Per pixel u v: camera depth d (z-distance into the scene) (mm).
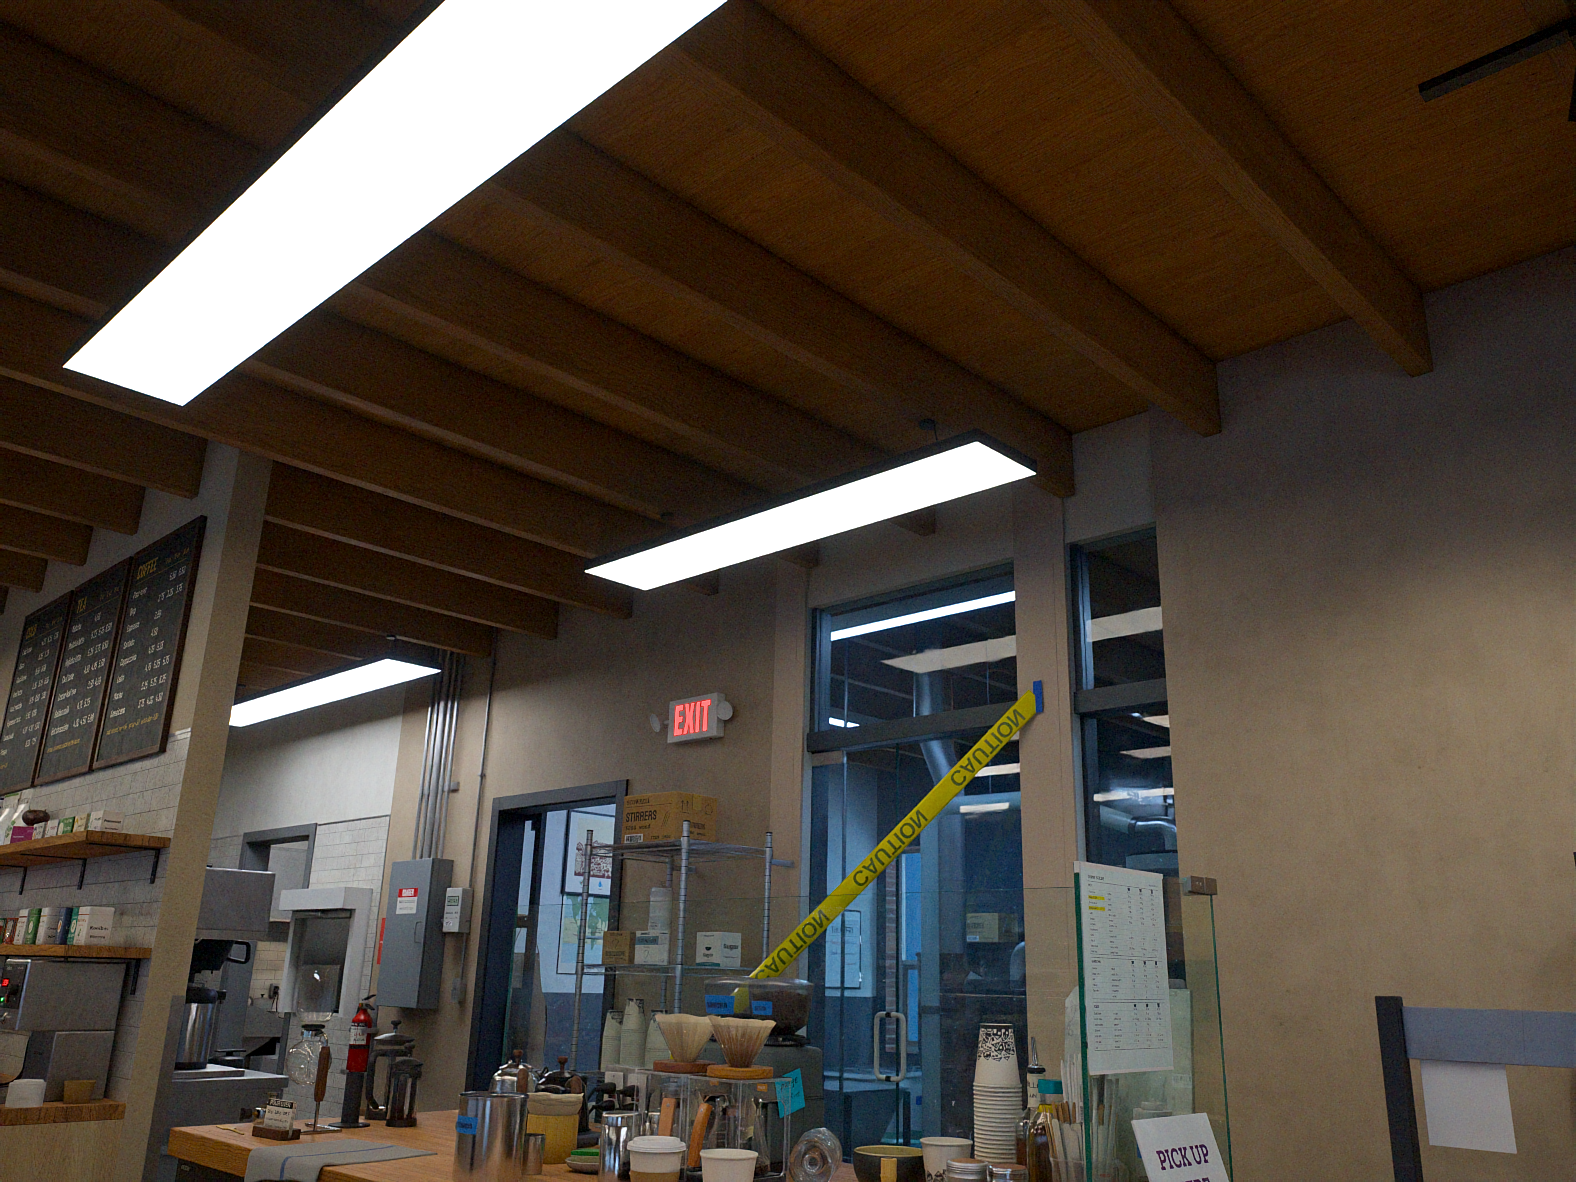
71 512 4779
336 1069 6870
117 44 2647
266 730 8585
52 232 3171
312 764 7963
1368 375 3513
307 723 8155
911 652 6476
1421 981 3059
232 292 2766
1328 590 3449
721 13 2390
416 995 6247
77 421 4281
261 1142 2679
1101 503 4243
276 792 8240
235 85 2761
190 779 4012
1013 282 3024
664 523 5368
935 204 2829
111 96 2731
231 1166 2627
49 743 5042
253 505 4339
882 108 2743
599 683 5993
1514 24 2488
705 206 3149
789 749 4987
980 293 3511
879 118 2726
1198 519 3782
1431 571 3269
